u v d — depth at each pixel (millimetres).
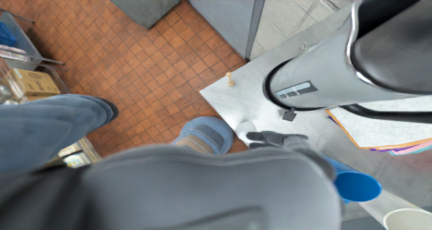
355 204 287
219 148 805
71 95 157
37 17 1803
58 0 1661
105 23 1489
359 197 214
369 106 246
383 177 269
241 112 335
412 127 228
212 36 1172
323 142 292
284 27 471
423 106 222
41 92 1401
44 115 93
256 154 50
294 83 187
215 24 1047
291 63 203
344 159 284
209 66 1205
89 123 135
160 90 1373
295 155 51
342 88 126
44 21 1771
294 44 290
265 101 317
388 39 90
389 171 265
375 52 93
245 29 708
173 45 1285
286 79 206
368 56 95
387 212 201
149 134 1465
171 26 1272
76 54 1663
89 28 1562
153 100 1409
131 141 1547
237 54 1128
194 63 1243
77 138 114
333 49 119
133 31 1396
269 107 316
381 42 91
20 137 70
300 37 286
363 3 103
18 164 65
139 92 1449
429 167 249
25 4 1847
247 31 707
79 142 1120
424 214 203
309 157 54
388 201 212
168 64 1319
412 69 88
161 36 1311
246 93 328
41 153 77
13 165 64
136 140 1525
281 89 231
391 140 240
